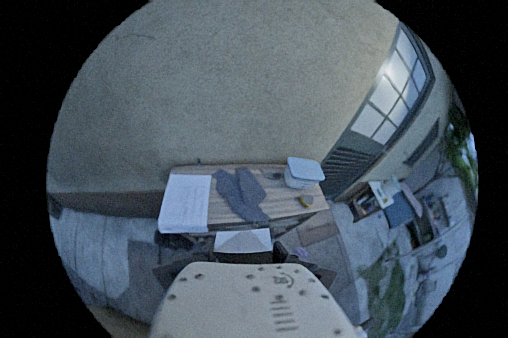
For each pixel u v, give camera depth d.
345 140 0.742
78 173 0.258
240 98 0.398
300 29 0.190
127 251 0.729
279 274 0.075
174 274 0.077
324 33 0.190
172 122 0.397
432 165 1.241
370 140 0.771
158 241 0.724
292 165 0.608
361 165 1.095
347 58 0.265
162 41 0.132
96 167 0.351
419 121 0.510
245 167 0.653
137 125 0.337
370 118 0.602
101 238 0.610
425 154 1.217
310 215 0.730
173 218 0.430
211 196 0.532
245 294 0.051
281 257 0.123
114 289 0.371
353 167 1.074
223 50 0.237
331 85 0.381
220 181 0.580
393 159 1.029
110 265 0.516
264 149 0.640
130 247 0.770
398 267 1.179
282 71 0.331
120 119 0.272
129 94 0.221
